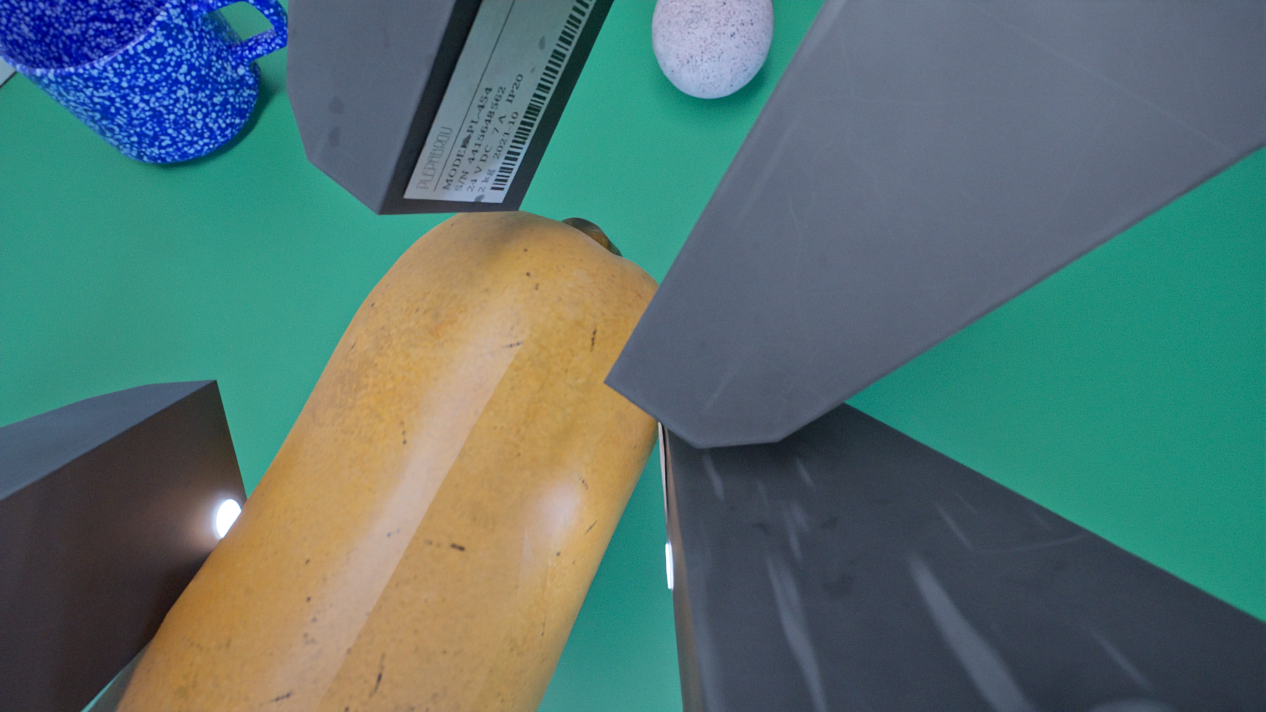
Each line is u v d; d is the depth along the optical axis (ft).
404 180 0.212
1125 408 0.910
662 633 0.855
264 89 1.236
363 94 0.203
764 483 0.191
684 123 1.135
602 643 0.857
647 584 0.878
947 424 0.921
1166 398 0.911
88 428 0.260
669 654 0.846
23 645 0.210
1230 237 0.986
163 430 0.276
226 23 1.126
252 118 1.213
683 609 0.174
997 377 0.939
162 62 1.008
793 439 0.218
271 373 1.029
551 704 0.836
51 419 0.273
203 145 1.141
